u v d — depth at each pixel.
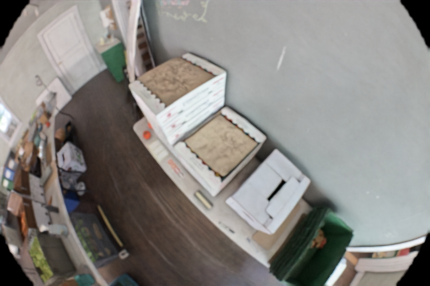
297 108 0.600
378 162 0.342
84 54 2.065
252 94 0.771
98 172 1.530
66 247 0.461
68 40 1.440
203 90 0.732
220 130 0.904
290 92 0.574
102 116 1.994
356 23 0.166
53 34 0.960
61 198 0.679
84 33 1.667
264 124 0.862
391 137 0.249
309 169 0.775
